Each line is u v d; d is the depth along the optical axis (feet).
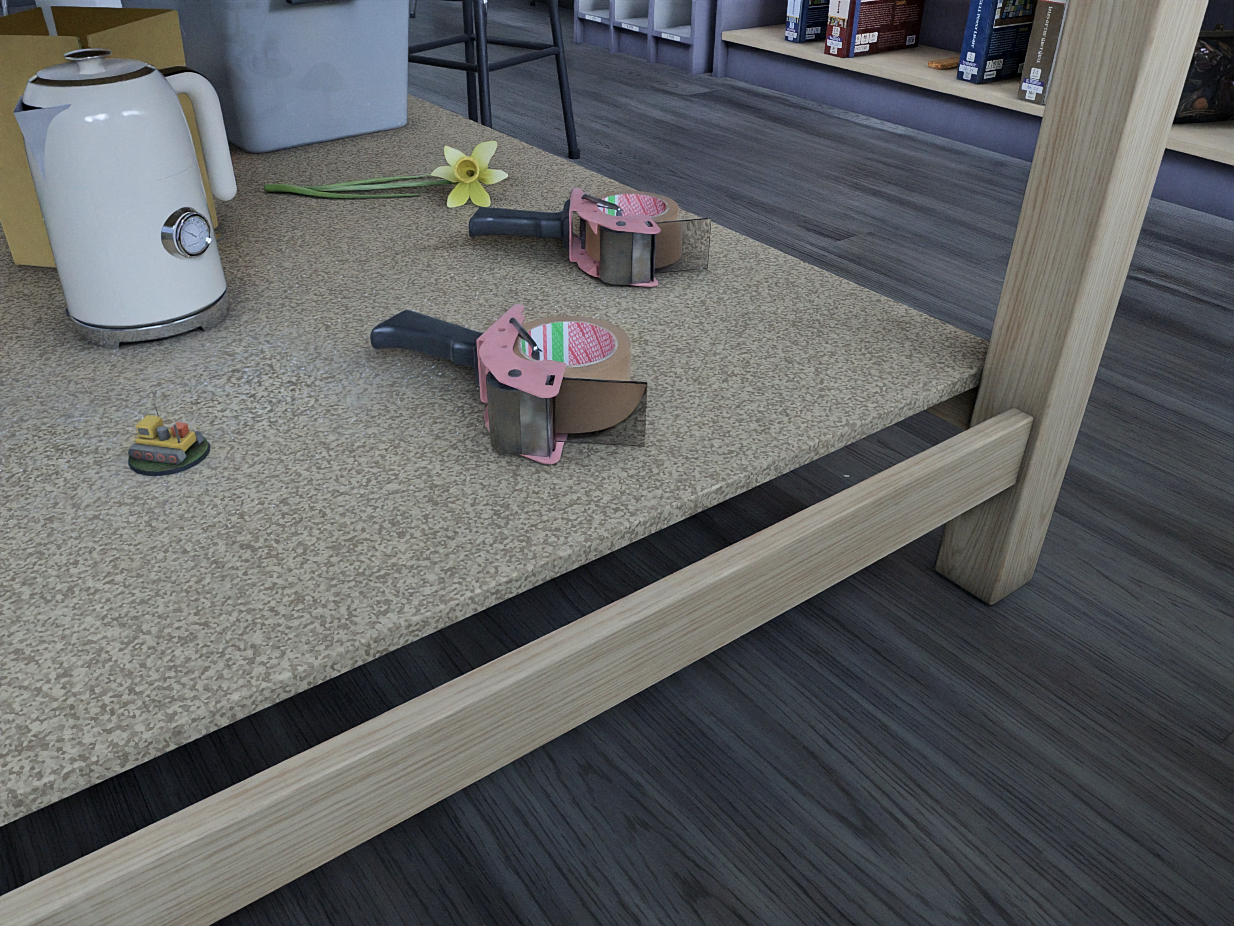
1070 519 3.497
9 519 2.196
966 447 2.602
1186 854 2.348
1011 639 2.979
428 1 13.385
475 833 2.392
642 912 2.221
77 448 2.447
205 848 1.604
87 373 2.778
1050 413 2.715
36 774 1.608
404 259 3.509
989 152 7.432
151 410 2.607
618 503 2.273
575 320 2.658
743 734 2.662
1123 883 2.283
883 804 2.473
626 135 7.685
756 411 2.631
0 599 1.970
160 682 1.787
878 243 5.772
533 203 4.029
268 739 2.628
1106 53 2.259
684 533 3.410
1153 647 2.951
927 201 6.431
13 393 2.678
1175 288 5.277
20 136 3.152
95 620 1.923
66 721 1.705
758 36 9.028
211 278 2.986
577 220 3.863
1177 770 2.562
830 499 2.396
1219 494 3.637
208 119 3.038
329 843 1.782
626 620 2.029
